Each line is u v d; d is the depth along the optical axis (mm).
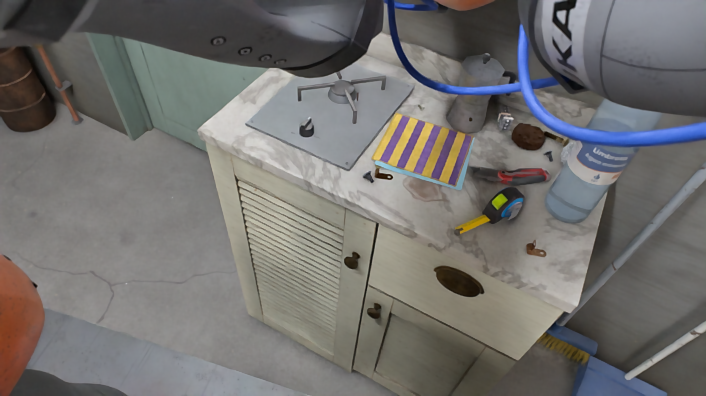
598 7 229
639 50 220
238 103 1056
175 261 1818
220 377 731
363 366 1470
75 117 2248
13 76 2009
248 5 234
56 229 1878
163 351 752
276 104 1051
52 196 1981
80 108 2286
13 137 2185
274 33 256
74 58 1986
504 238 861
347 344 1412
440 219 880
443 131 1034
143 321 1657
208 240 1889
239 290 1756
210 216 1965
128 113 2114
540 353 1669
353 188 916
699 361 1383
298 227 1082
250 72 1662
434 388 1335
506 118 1026
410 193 916
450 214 889
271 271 1330
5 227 1870
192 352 1598
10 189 1991
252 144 976
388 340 1269
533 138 1010
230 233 1284
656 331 1386
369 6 306
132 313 1673
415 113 1071
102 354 743
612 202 1160
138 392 710
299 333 1569
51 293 1703
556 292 795
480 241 853
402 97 1094
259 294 1508
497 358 1034
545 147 1025
